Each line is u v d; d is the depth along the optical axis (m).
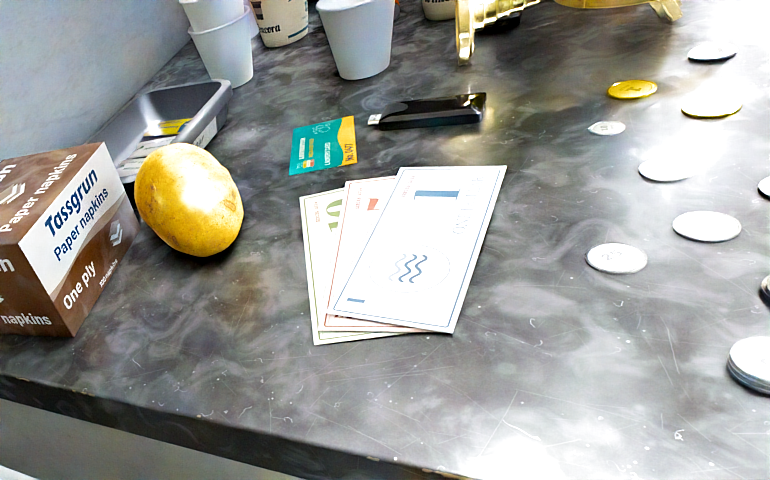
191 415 0.296
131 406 0.321
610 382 0.229
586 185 0.322
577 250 0.288
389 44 0.527
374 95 0.507
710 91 0.347
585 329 0.252
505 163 0.364
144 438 0.352
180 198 0.366
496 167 0.359
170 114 0.626
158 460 0.366
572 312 0.261
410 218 0.351
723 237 0.261
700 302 0.242
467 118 0.412
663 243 0.273
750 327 0.226
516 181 0.347
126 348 0.357
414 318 0.288
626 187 0.310
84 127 0.696
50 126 0.646
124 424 0.343
